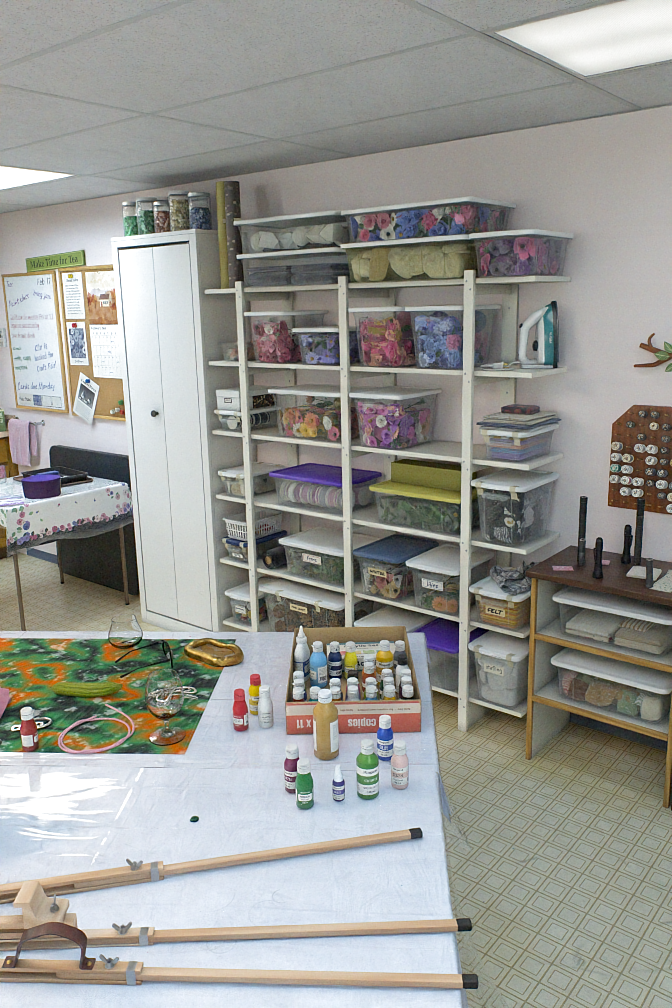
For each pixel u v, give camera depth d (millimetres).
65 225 4944
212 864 1454
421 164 3377
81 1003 1190
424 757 1812
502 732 3365
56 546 5522
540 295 3166
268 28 1903
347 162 3601
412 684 2086
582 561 3012
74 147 3243
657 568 2967
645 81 2449
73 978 1222
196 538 4212
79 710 2057
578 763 3128
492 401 3382
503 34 1996
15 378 5589
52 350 5252
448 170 3307
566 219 3047
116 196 4603
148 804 1664
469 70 2289
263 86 2401
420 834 1525
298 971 1213
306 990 1204
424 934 1305
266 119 2833
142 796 1691
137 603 4933
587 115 2887
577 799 2904
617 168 2900
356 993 1196
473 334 3011
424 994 1192
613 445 3036
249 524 3941
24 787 1733
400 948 1278
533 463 3012
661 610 2835
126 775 1768
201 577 4247
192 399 4027
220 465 4103
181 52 2066
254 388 3978
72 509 4487
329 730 1788
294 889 1412
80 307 4979
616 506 3121
